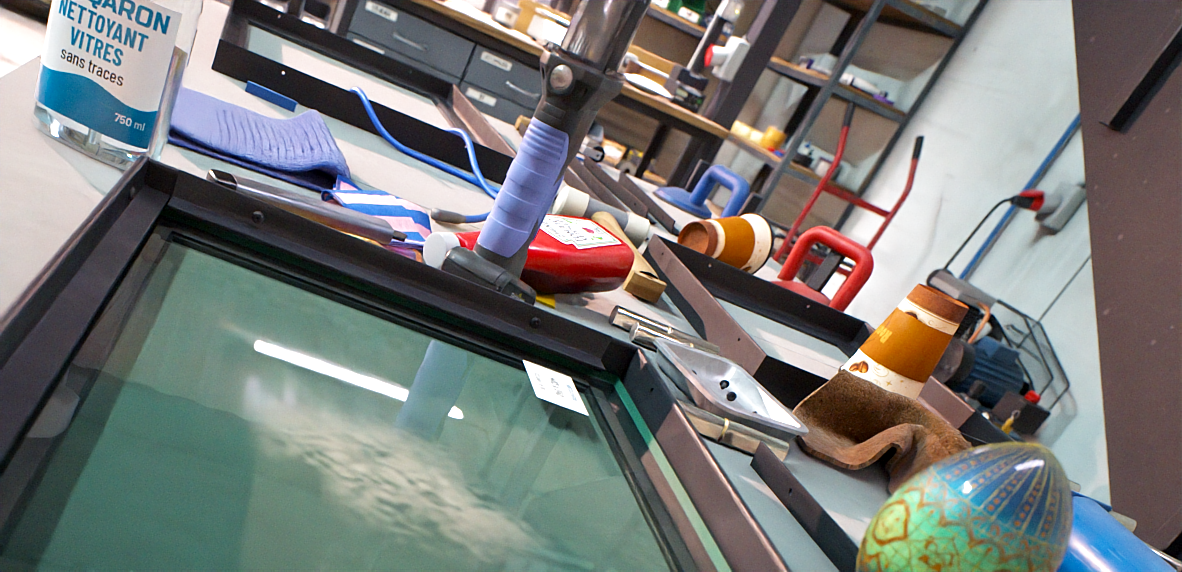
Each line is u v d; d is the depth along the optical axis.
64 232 0.569
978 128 4.160
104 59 0.667
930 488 0.424
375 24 3.688
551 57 0.638
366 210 0.828
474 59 3.768
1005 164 3.957
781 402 0.868
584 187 1.419
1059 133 3.741
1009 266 3.786
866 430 0.828
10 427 0.345
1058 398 3.271
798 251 1.365
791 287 1.348
